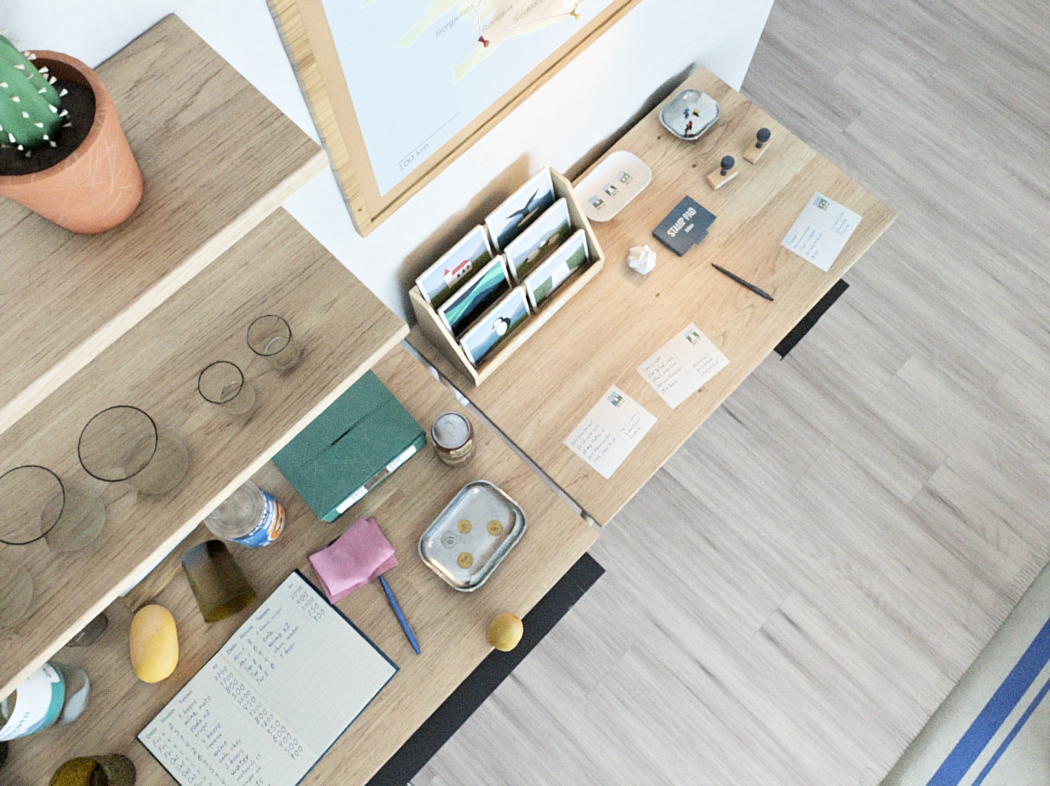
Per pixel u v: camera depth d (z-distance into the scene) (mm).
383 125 1024
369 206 1136
